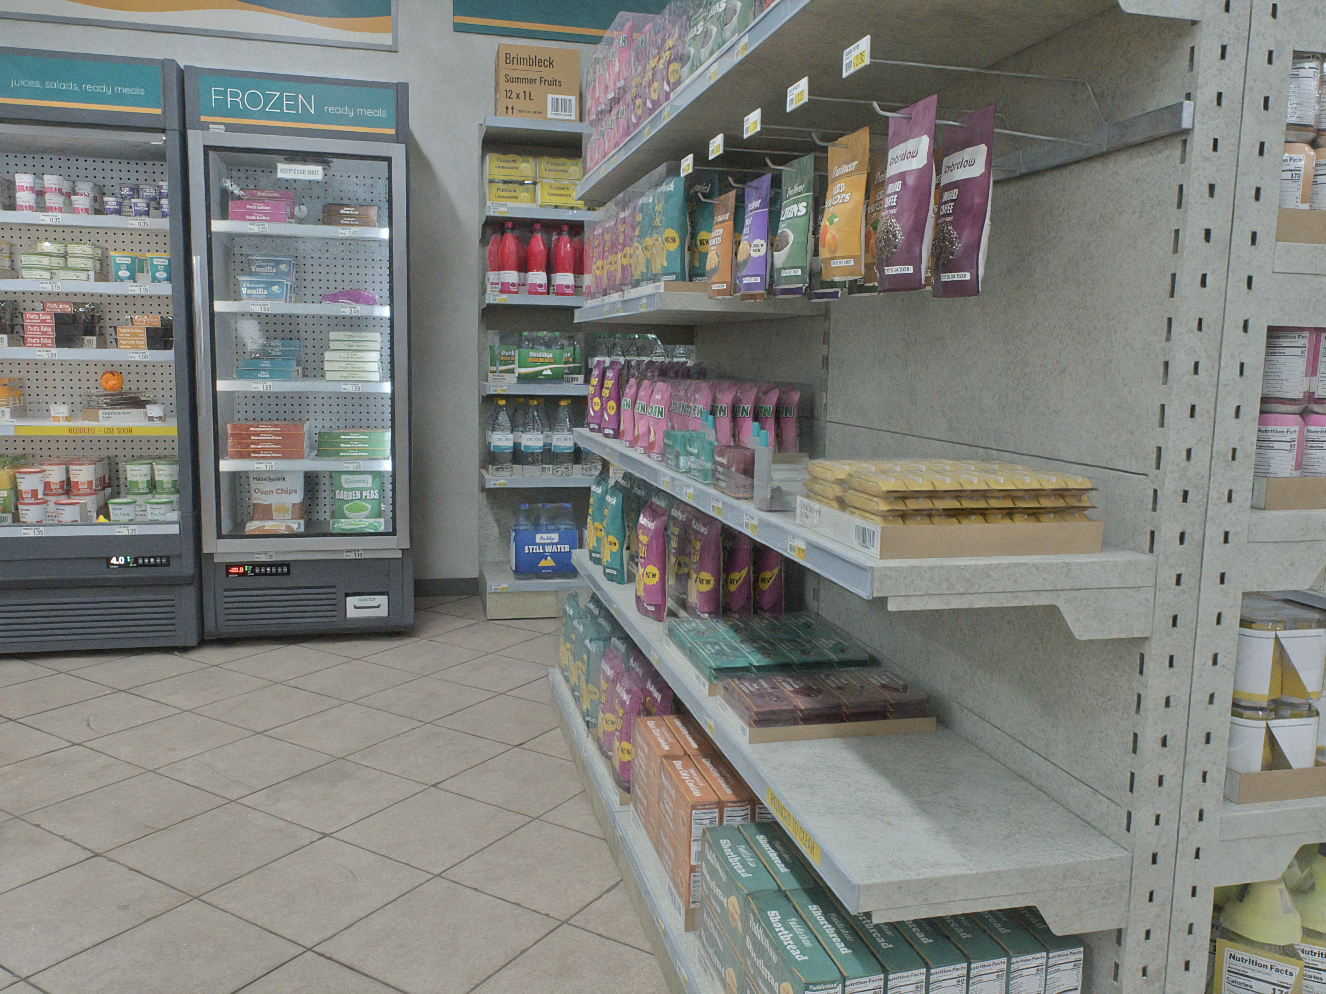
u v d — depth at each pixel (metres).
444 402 4.646
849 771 1.541
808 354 2.324
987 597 1.205
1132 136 1.265
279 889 2.156
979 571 1.196
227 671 3.587
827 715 1.679
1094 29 1.358
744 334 2.757
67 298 4.122
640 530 2.443
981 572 1.197
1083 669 1.394
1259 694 1.350
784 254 1.611
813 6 1.338
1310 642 1.355
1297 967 1.398
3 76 3.397
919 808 1.419
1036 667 1.498
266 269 4.062
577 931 2.023
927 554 1.213
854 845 1.307
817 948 1.342
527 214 4.208
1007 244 1.558
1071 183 1.408
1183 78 1.202
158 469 4.007
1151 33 1.255
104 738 2.958
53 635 3.652
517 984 1.850
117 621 3.695
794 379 2.409
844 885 1.243
